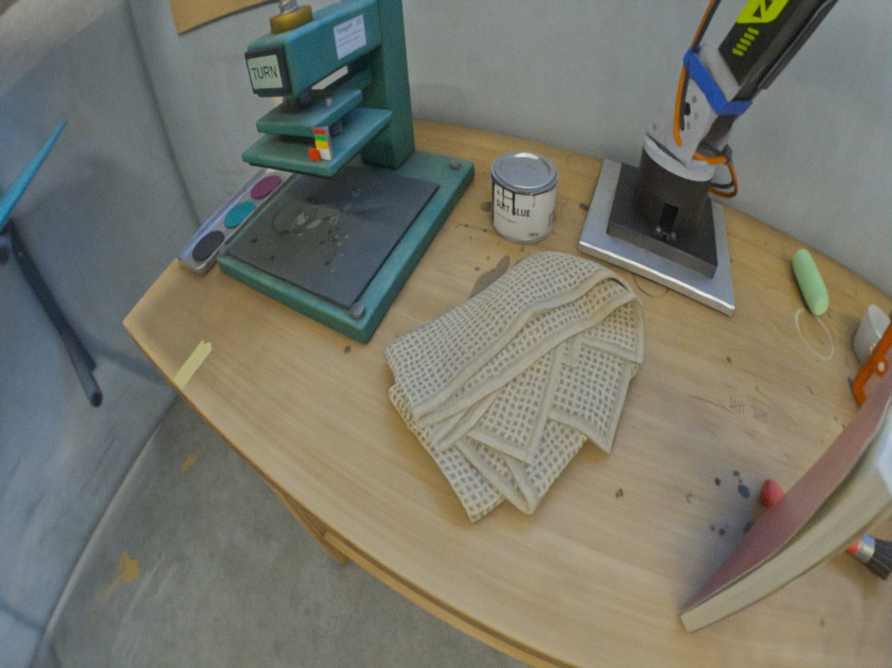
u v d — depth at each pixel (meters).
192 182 1.220
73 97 0.717
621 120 0.500
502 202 0.410
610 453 0.274
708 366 0.312
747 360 0.311
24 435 0.710
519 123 0.584
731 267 0.392
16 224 0.616
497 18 0.497
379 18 0.379
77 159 0.799
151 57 0.904
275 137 0.379
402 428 0.300
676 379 0.308
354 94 0.358
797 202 0.402
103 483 1.076
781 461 0.244
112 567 0.948
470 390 0.281
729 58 0.244
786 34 0.186
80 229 0.871
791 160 0.379
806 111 0.330
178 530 1.079
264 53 0.282
